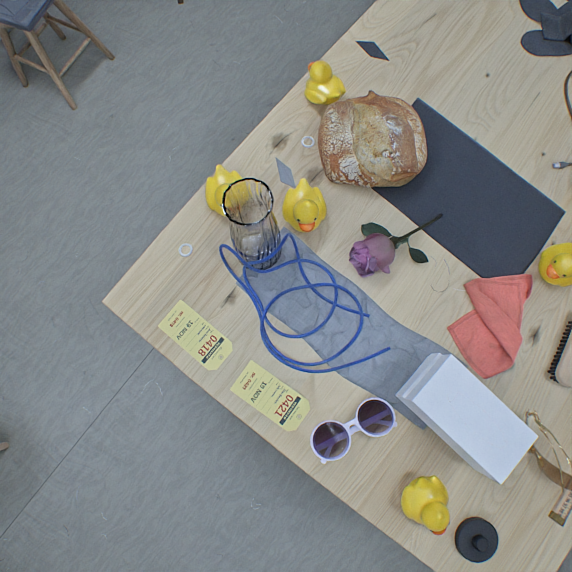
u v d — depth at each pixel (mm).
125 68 1882
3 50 1922
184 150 1781
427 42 841
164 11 1956
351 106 719
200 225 753
